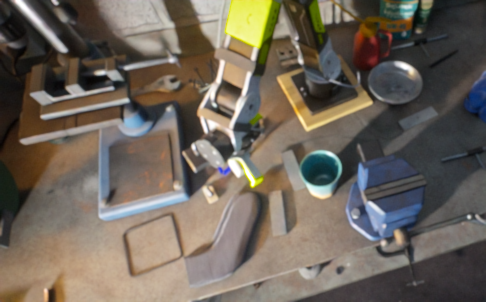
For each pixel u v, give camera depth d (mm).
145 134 851
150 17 883
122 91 606
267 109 937
